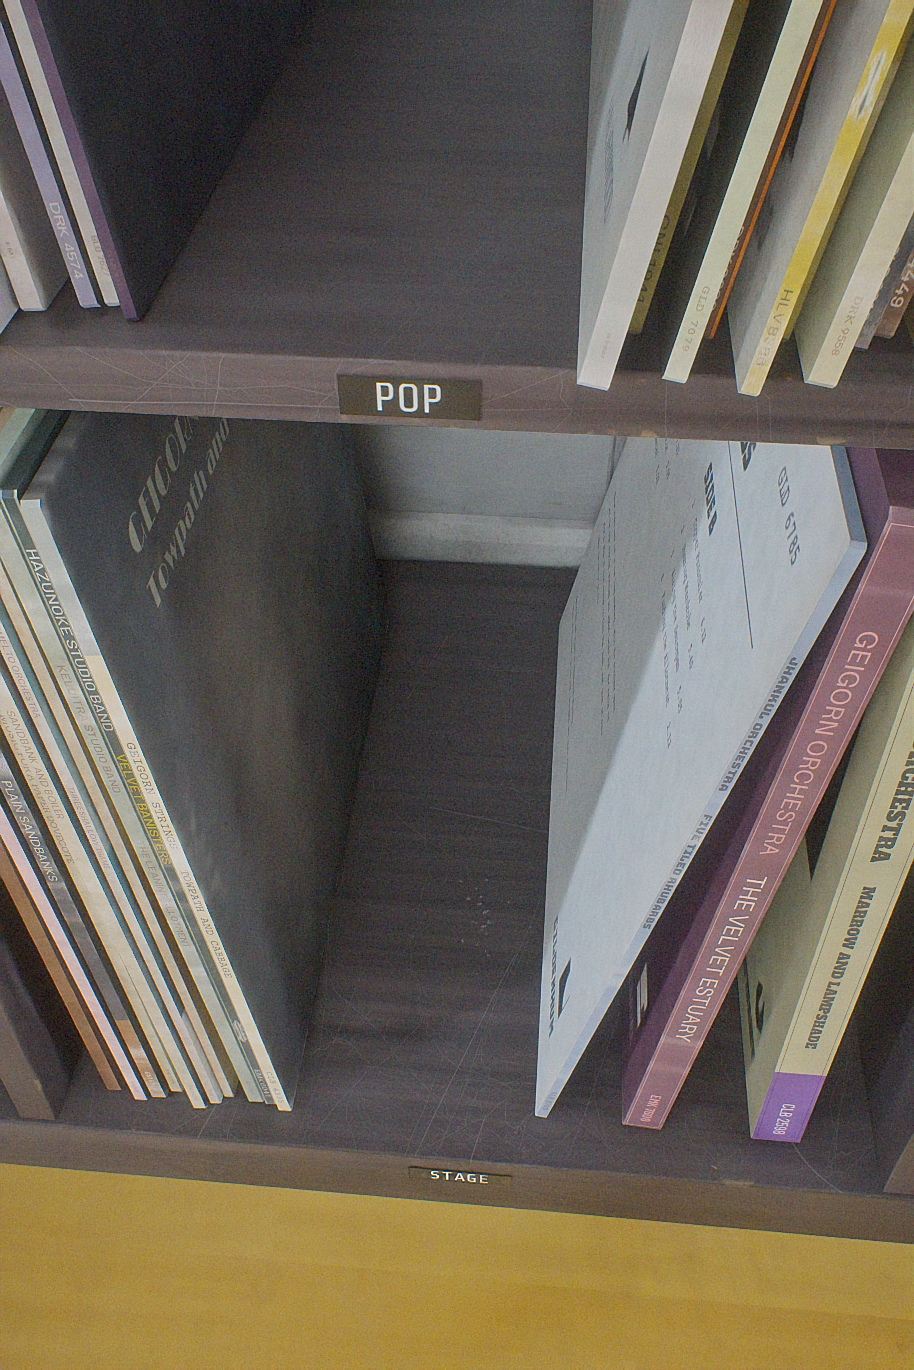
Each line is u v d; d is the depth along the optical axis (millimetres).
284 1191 547
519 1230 535
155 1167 544
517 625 752
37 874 426
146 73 281
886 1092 505
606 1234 533
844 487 325
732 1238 532
